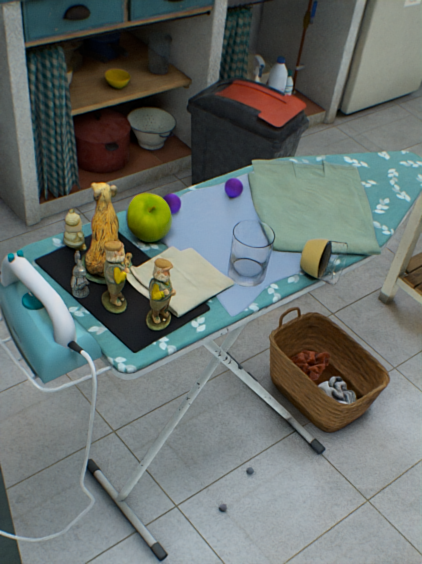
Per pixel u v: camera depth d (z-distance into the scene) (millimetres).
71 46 2792
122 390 2346
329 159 1769
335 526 2136
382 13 3308
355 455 2318
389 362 2615
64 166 2698
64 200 2856
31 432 2189
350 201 1649
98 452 2179
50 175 2739
